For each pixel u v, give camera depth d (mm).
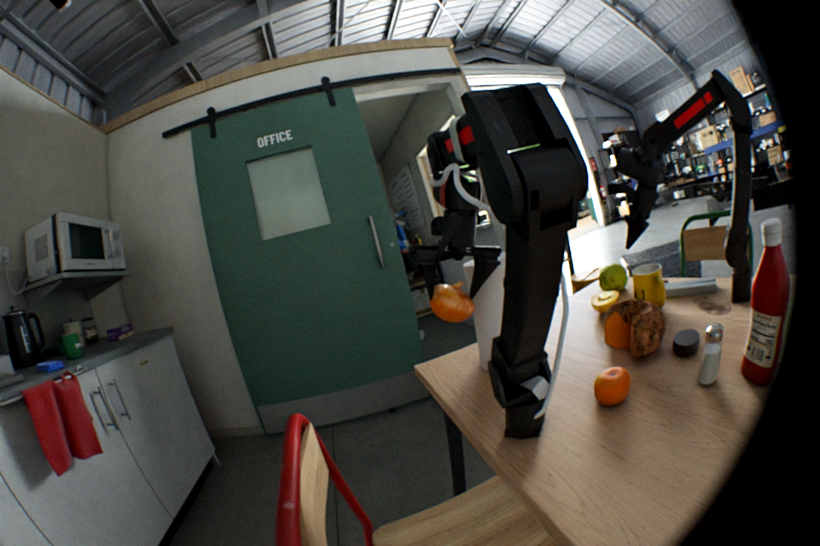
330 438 1469
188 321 1694
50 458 320
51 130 1145
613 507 87
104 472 525
